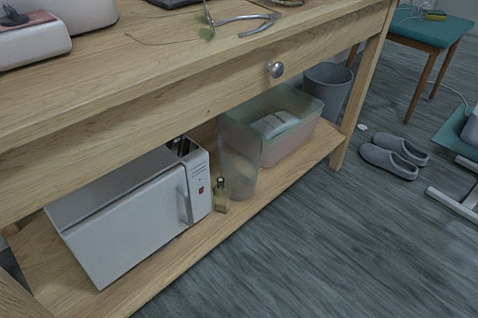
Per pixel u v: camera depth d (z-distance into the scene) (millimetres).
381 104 1761
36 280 749
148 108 445
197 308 905
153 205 678
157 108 457
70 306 707
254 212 926
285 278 981
